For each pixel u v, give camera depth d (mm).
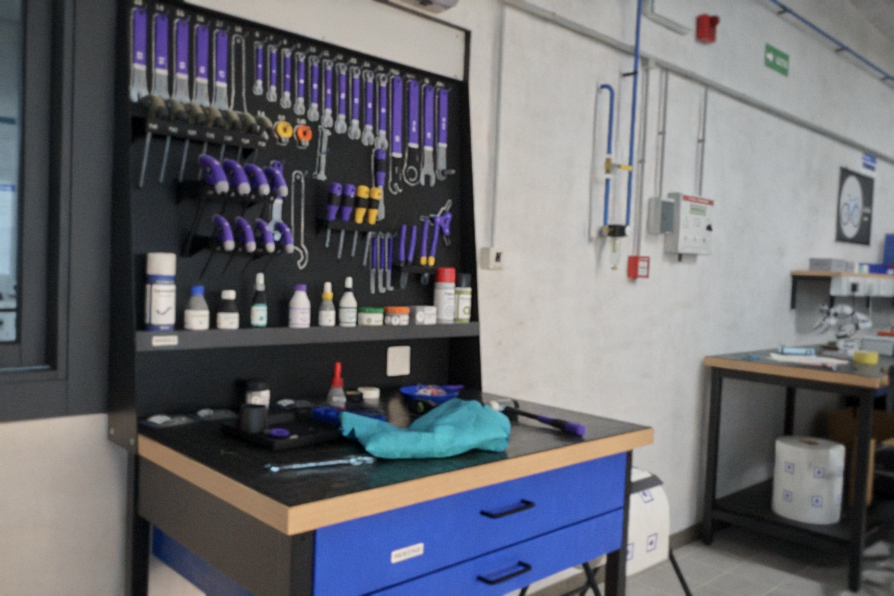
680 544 3481
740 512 3441
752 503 3556
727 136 3575
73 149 1567
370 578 1260
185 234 1692
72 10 1558
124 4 1571
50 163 1616
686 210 3213
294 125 1892
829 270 4075
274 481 1231
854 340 3750
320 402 1939
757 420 4003
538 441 1601
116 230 1603
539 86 2604
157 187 1648
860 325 3719
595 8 2798
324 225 1901
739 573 3210
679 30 3178
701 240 3320
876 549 3572
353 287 2015
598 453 1651
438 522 1363
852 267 4311
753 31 3695
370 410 1861
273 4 1835
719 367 3474
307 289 1914
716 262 3576
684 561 3318
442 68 2232
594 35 2747
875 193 5084
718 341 3640
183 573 1534
